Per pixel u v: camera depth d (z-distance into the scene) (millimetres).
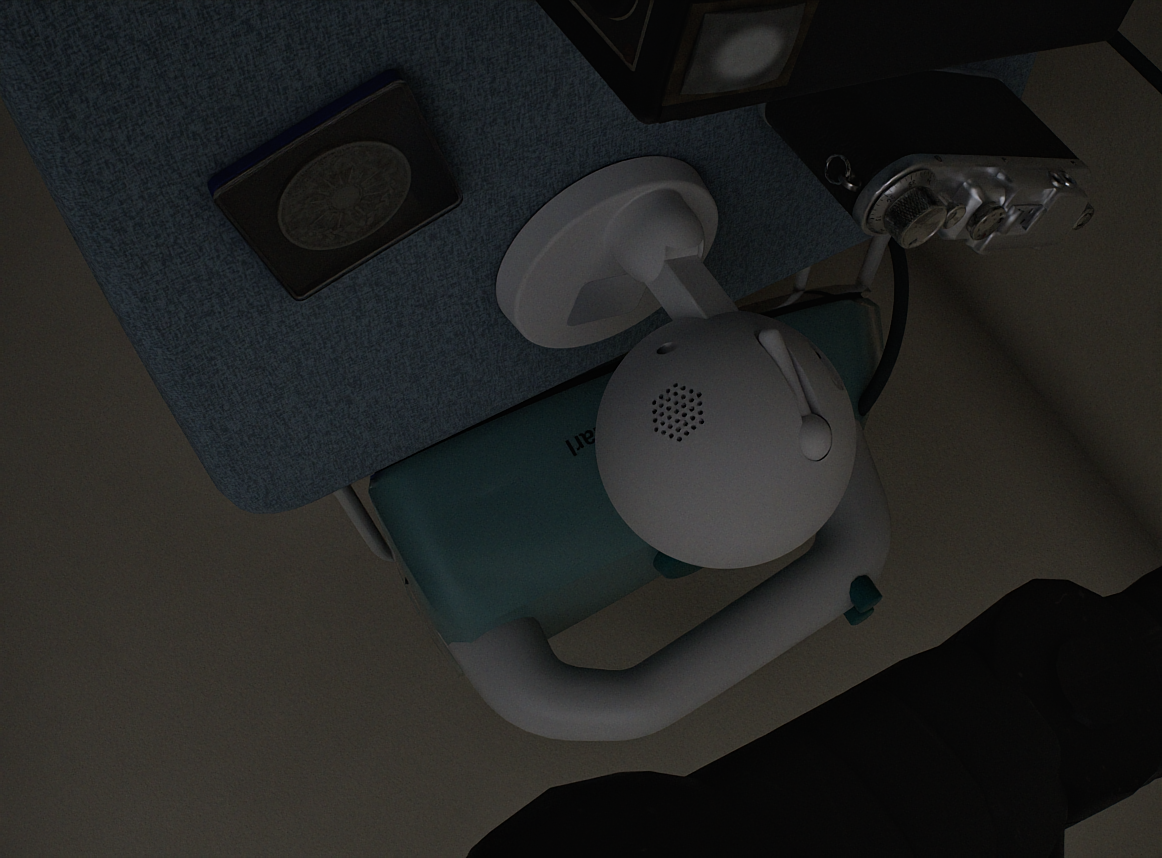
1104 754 69
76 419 659
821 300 543
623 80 184
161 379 330
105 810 542
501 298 379
